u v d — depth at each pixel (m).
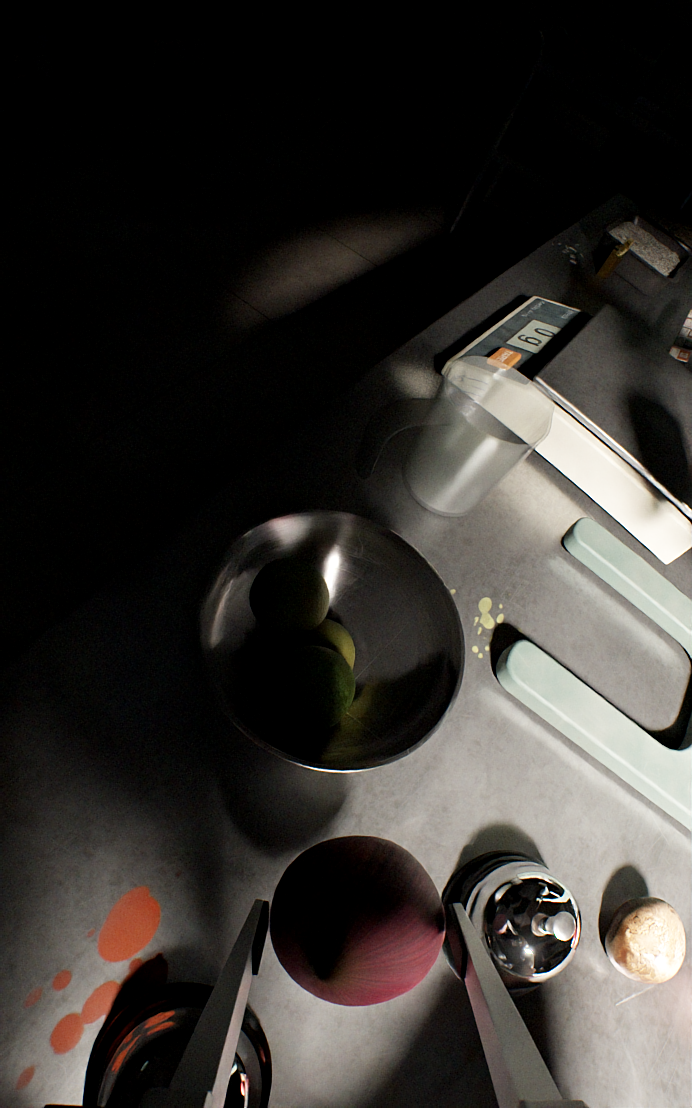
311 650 0.310
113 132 2.232
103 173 2.039
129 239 1.857
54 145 2.069
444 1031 0.260
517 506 0.468
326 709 0.296
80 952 0.237
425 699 0.332
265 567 0.333
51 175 1.952
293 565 0.327
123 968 0.239
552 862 0.325
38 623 1.148
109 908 0.252
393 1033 0.254
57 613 1.172
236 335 1.744
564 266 0.731
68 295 1.644
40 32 1.821
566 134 3.236
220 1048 0.126
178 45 2.223
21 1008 0.218
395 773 0.331
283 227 2.133
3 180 1.865
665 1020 0.289
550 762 0.361
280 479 0.415
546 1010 0.277
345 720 0.332
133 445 1.439
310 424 0.449
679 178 3.258
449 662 0.333
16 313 1.552
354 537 0.364
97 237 1.821
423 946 0.186
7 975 0.223
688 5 2.982
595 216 0.883
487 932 0.265
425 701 0.330
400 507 0.432
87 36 2.301
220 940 0.259
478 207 2.397
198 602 0.298
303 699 0.294
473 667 0.381
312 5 2.593
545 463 0.505
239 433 1.553
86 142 2.137
